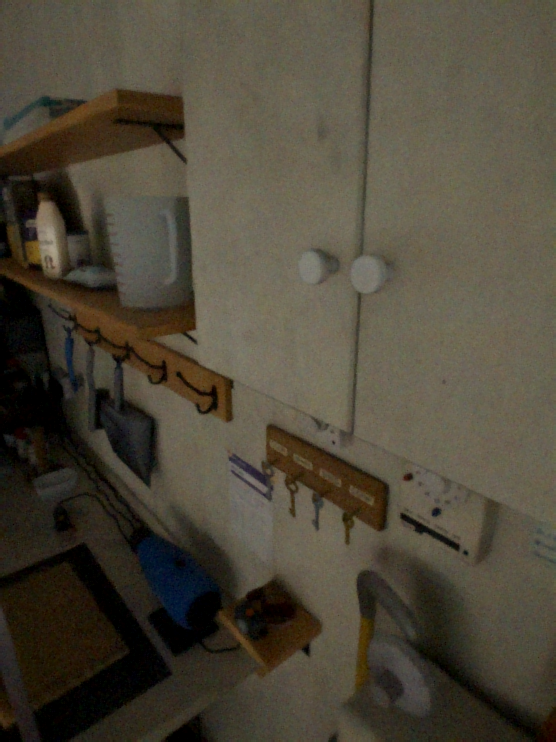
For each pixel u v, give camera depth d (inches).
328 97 14.97
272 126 17.22
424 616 25.69
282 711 41.45
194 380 38.90
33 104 33.77
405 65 12.71
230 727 52.57
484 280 12.36
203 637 41.40
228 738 53.93
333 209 15.85
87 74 44.51
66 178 54.97
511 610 21.33
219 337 23.24
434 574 24.53
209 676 38.17
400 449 15.85
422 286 13.86
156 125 27.12
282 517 34.52
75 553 51.90
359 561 28.98
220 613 34.41
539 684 20.95
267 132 17.50
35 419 81.66
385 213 14.29
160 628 42.13
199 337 24.78
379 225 14.56
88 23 42.05
